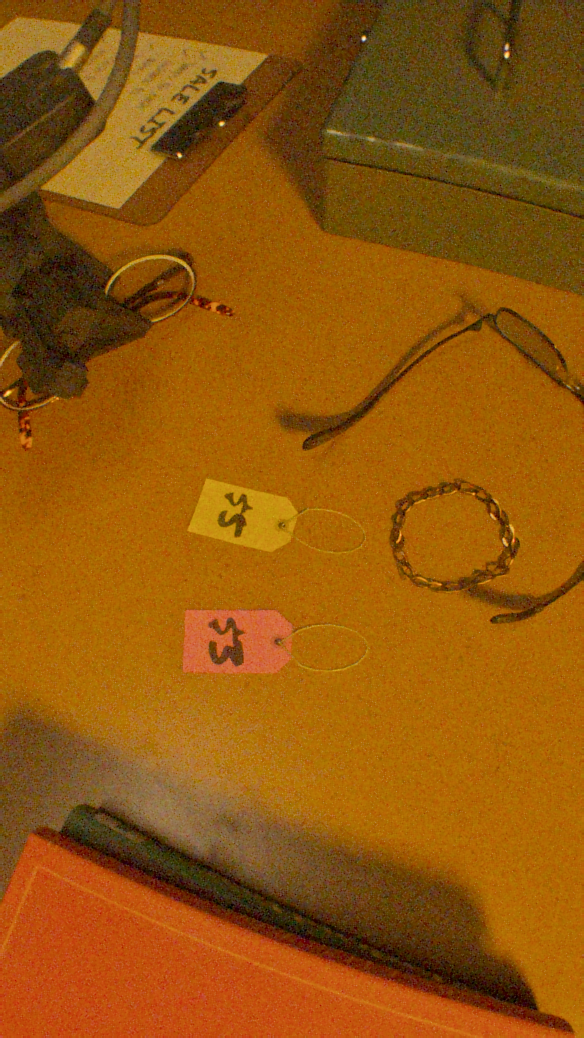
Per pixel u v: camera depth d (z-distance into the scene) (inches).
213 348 15.38
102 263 15.02
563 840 11.45
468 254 15.96
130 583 13.32
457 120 13.94
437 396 14.87
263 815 11.72
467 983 10.55
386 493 14.01
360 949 9.91
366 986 8.53
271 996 8.49
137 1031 8.27
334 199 15.56
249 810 11.75
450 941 10.84
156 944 8.75
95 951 8.69
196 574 13.39
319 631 12.96
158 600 13.20
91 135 8.24
